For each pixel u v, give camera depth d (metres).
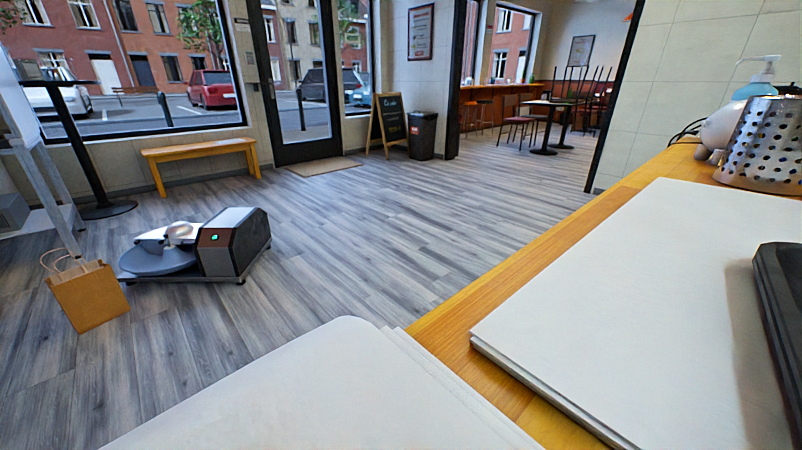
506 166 4.036
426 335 0.231
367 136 4.853
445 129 4.211
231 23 3.224
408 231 2.340
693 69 2.296
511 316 0.230
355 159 4.441
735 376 0.182
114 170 2.977
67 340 1.380
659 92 2.474
